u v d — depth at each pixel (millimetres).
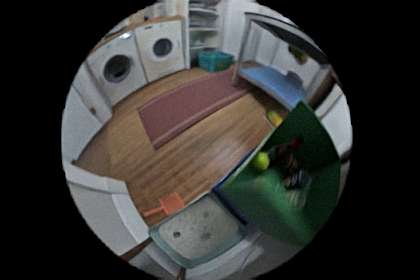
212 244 318
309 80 1073
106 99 718
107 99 751
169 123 725
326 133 134
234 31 909
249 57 1705
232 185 301
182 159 602
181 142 658
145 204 442
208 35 1069
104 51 267
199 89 953
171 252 245
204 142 664
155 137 660
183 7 334
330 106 368
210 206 434
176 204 468
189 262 224
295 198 169
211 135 692
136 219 339
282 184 282
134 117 762
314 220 69
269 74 899
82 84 230
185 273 133
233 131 716
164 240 305
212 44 1193
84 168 439
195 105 827
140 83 961
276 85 748
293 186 224
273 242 161
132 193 461
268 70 997
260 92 1026
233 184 302
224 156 622
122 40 336
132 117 763
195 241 325
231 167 588
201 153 626
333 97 279
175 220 383
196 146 648
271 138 367
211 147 649
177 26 586
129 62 617
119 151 593
